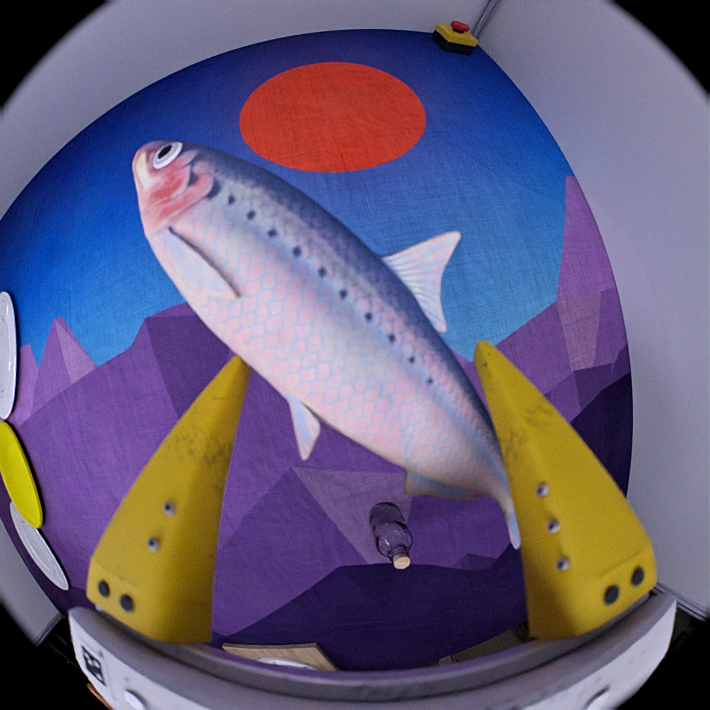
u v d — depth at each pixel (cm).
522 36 22.7
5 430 23.5
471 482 9.6
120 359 29.4
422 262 8.7
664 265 24.4
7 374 24.7
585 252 35.8
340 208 32.1
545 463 5.4
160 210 6.6
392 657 33.1
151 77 26.1
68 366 28.1
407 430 8.5
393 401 8.2
